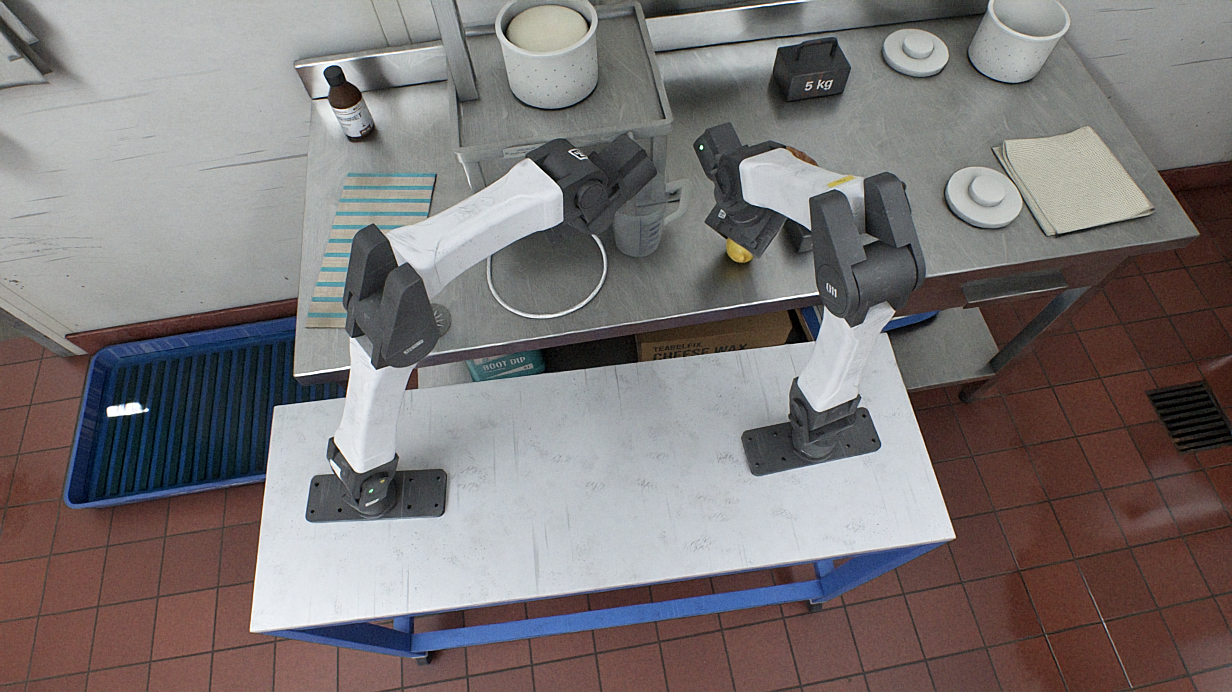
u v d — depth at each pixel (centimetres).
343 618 89.7
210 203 155.6
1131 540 170.4
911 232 65.9
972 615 163.0
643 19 112.7
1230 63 171.6
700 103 129.2
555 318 108.0
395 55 126.1
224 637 163.0
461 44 97.2
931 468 98.0
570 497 96.9
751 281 110.6
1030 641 160.0
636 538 94.1
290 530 95.2
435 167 122.8
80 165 139.2
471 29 113.1
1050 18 128.4
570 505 96.3
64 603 166.8
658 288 110.3
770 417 102.0
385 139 126.2
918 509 95.3
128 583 169.0
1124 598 164.0
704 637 161.9
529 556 93.2
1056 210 115.7
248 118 136.9
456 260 68.0
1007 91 130.0
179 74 125.2
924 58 132.4
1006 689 155.4
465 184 120.9
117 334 191.6
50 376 196.4
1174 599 163.6
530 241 114.9
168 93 128.3
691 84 131.6
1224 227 215.2
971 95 129.5
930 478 97.3
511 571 92.3
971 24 139.1
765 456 98.2
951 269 111.2
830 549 93.0
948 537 93.4
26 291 170.4
